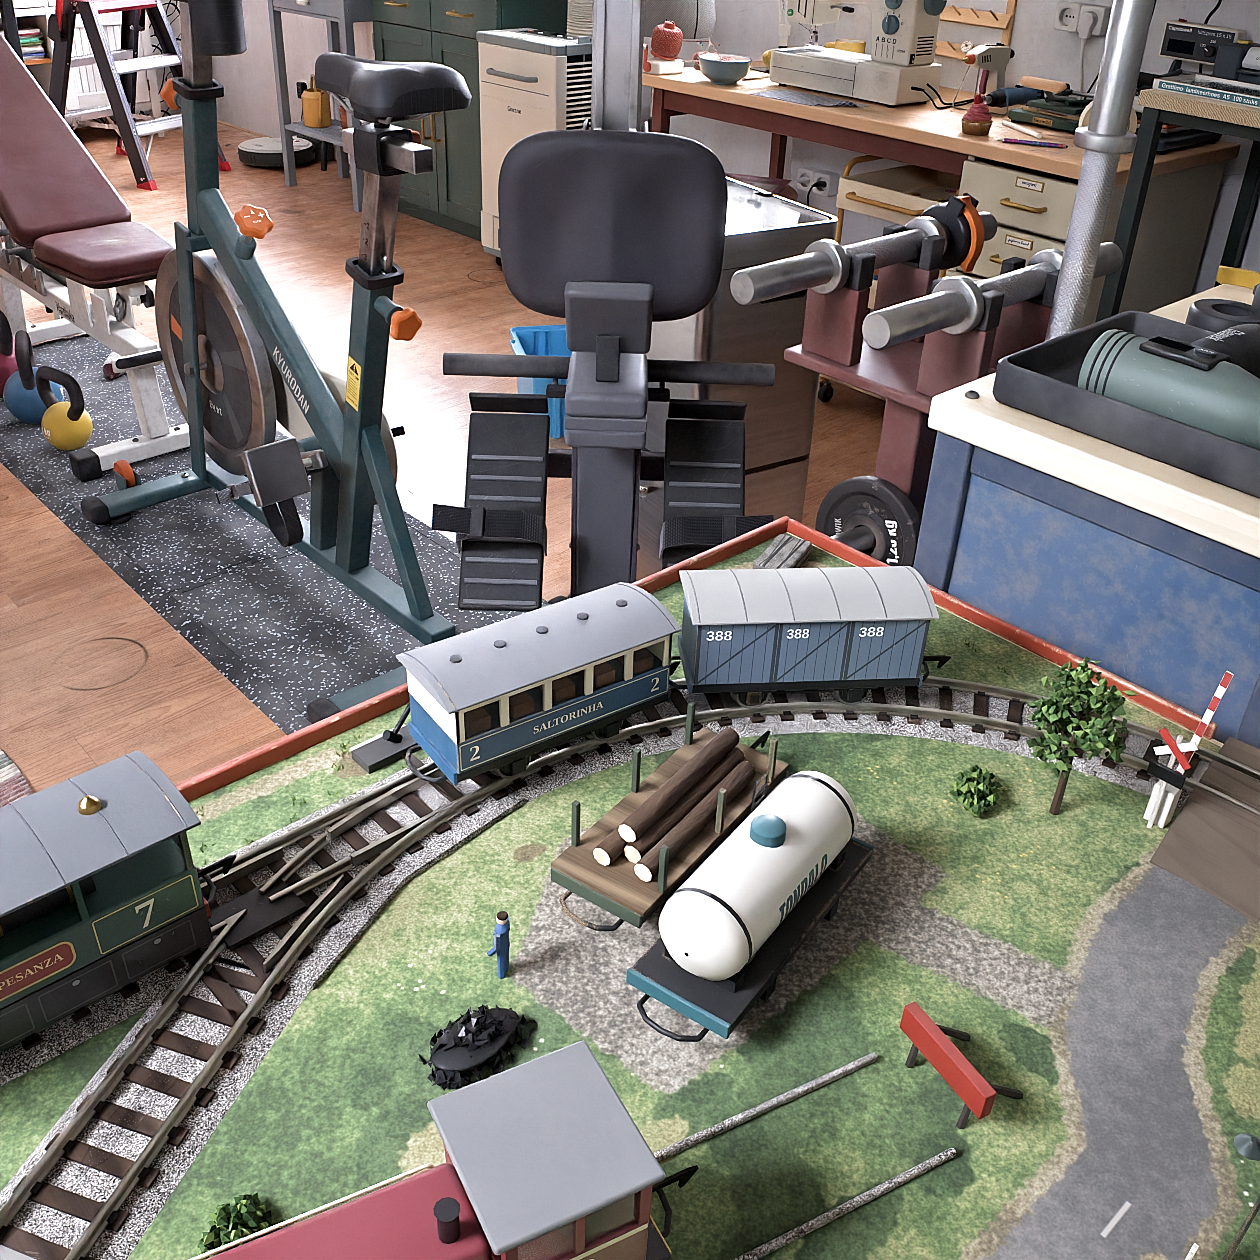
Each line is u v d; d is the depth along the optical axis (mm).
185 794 640
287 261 4125
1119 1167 478
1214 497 727
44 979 486
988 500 861
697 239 1544
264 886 578
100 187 2745
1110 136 927
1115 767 691
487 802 647
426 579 2348
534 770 666
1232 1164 480
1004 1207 462
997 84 2889
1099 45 2844
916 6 2718
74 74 5460
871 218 3500
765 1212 458
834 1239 450
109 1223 437
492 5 3843
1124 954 575
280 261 4123
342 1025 525
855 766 690
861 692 709
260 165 5264
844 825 564
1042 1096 506
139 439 2723
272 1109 488
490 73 3712
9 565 2356
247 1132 479
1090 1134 491
